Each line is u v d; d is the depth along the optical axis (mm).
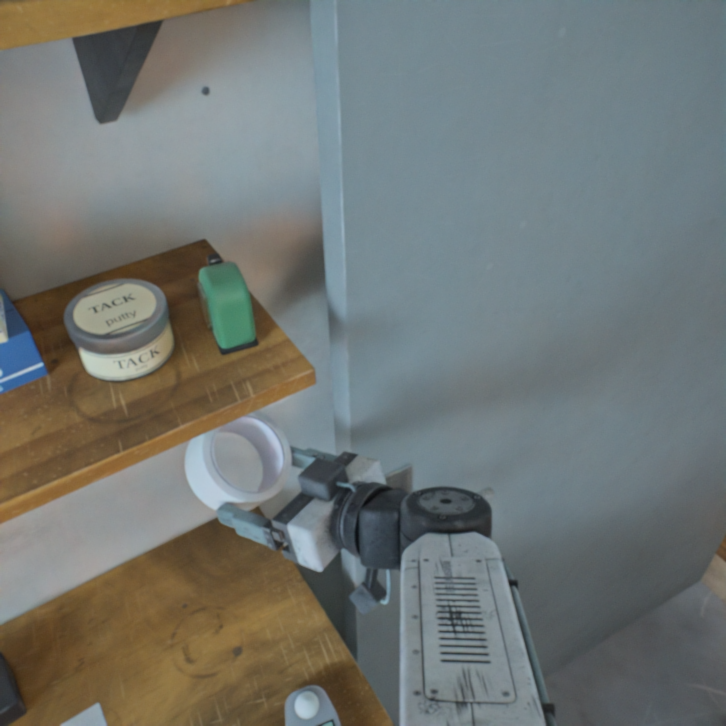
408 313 753
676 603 1958
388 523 634
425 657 433
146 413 611
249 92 731
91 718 890
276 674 921
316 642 949
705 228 945
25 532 913
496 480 1074
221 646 948
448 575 521
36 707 902
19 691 911
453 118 632
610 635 1880
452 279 756
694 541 1756
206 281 633
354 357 751
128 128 688
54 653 948
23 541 920
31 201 681
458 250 734
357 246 663
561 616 1598
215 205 784
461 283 767
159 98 688
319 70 574
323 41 552
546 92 668
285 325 943
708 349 1165
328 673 921
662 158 813
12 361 619
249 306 638
